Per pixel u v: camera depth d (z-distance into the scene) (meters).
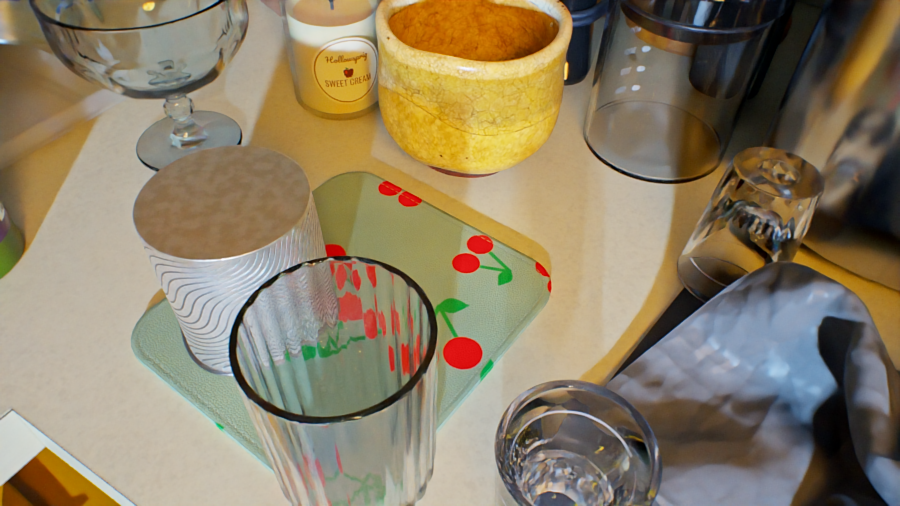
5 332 0.335
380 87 0.392
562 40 0.357
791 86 0.367
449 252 0.375
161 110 0.466
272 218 0.280
